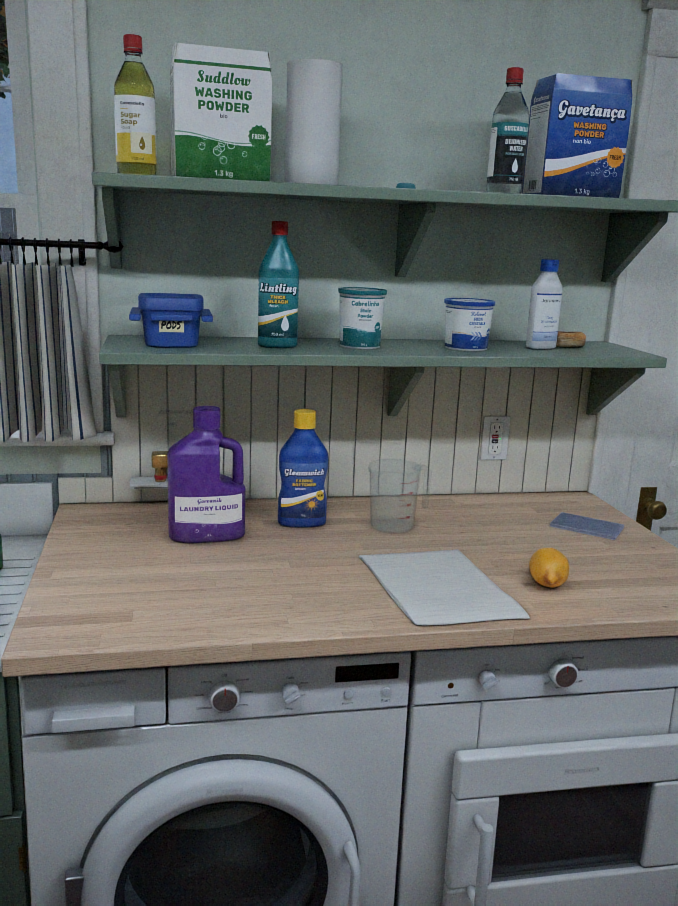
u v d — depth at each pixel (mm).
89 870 1453
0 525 1968
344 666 1478
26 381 1790
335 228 1948
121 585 1565
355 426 2076
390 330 2039
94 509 1963
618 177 1808
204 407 1759
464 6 1872
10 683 1496
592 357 1865
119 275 1884
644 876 1703
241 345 1833
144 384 1948
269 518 1949
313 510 1887
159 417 1976
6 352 1809
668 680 1623
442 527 1936
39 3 1699
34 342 1850
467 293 2051
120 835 1436
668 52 1963
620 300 2107
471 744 1581
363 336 1838
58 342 1866
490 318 1886
